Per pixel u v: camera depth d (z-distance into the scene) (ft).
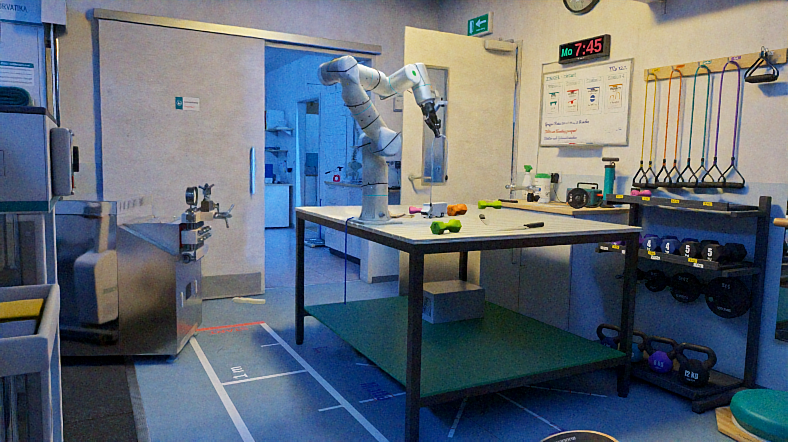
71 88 13.220
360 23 16.531
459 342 9.588
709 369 9.166
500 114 14.374
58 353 4.019
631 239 9.016
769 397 8.289
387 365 8.435
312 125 30.946
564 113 13.129
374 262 17.534
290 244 25.057
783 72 9.021
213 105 14.588
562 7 13.144
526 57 14.262
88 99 13.407
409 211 10.432
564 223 9.442
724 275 8.792
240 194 15.145
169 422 8.095
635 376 10.280
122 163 13.707
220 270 15.089
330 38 16.136
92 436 7.644
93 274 10.004
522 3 14.337
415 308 7.234
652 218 11.194
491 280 13.139
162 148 14.105
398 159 17.583
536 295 11.821
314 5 15.817
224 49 14.582
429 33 13.164
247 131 15.070
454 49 13.532
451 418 8.427
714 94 10.021
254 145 15.195
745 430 8.015
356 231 8.751
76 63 13.219
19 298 2.853
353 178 23.780
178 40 14.037
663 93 10.906
